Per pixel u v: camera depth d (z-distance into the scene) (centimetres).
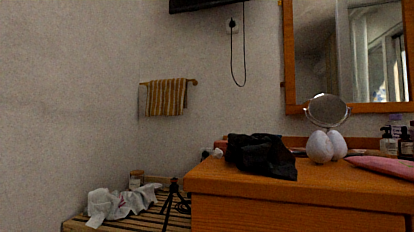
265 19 93.9
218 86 98.1
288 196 28.4
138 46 110.9
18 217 51.4
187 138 100.7
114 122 89.6
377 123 78.2
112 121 88.3
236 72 96.0
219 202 32.3
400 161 36.8
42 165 57.6
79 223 60.8
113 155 88.6
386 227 25.8
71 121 67.5
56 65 62.4
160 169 103.7
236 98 95.0
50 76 60.4
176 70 105.4
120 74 94.5
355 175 34.2
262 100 91.5
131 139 102.8
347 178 32.1
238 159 40.1
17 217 51.2
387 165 33.4
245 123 92.9
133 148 104.5
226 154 47.0
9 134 49.7
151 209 72.0
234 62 96.7
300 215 28.8
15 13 51.3
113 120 89.0
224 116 96.0
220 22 100.3
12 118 50.4
